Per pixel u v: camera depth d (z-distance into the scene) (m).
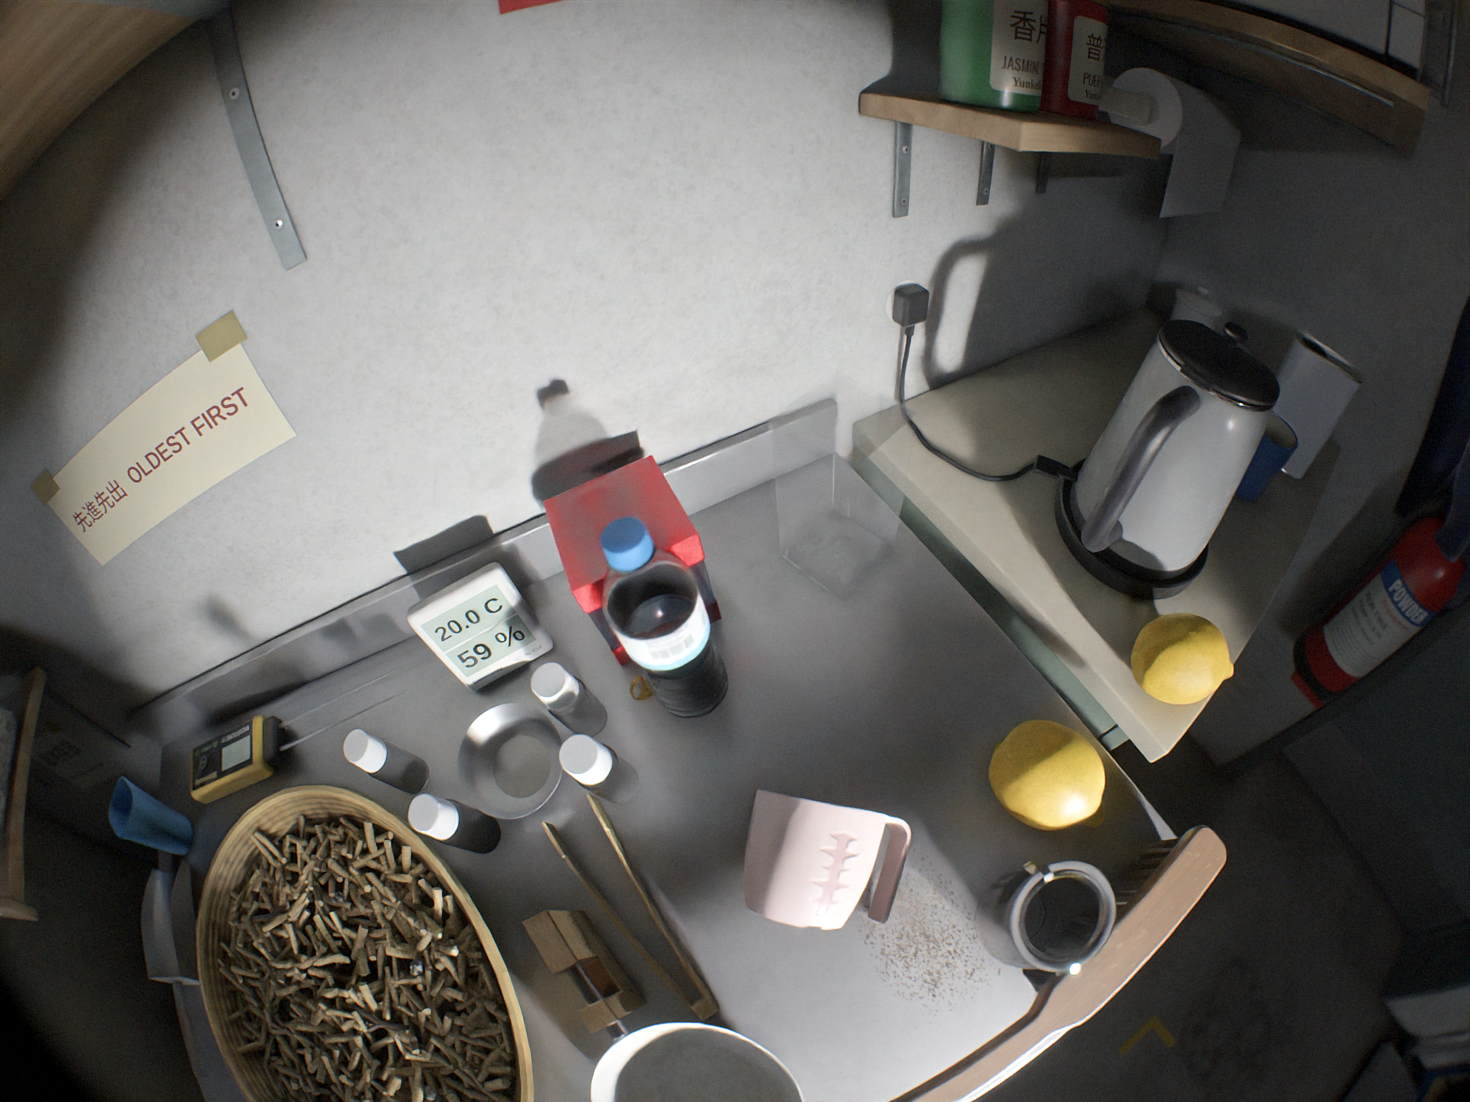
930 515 0.530
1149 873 0.234
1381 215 0.332
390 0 0.162
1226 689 0.885
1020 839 0.302
